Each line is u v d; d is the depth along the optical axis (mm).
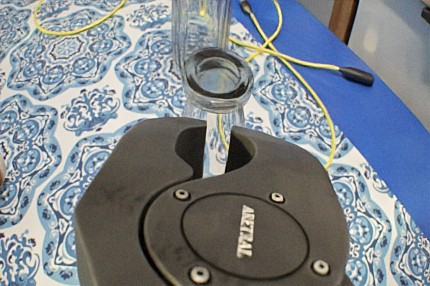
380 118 374
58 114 327
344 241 71
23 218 255
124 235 62
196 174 141
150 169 87
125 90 355
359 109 378
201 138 138
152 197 77
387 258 267
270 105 363
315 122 356
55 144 304
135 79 367
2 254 232
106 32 415
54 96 341
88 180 286
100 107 338
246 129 154
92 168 294
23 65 367
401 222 290
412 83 488
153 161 91
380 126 366
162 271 56
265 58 412
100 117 330
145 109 342
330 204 85
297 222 75
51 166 289
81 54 385
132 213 69
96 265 54
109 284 51
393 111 385
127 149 95
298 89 384
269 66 403
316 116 361
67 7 447
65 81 356
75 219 63
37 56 379
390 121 373
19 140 302
